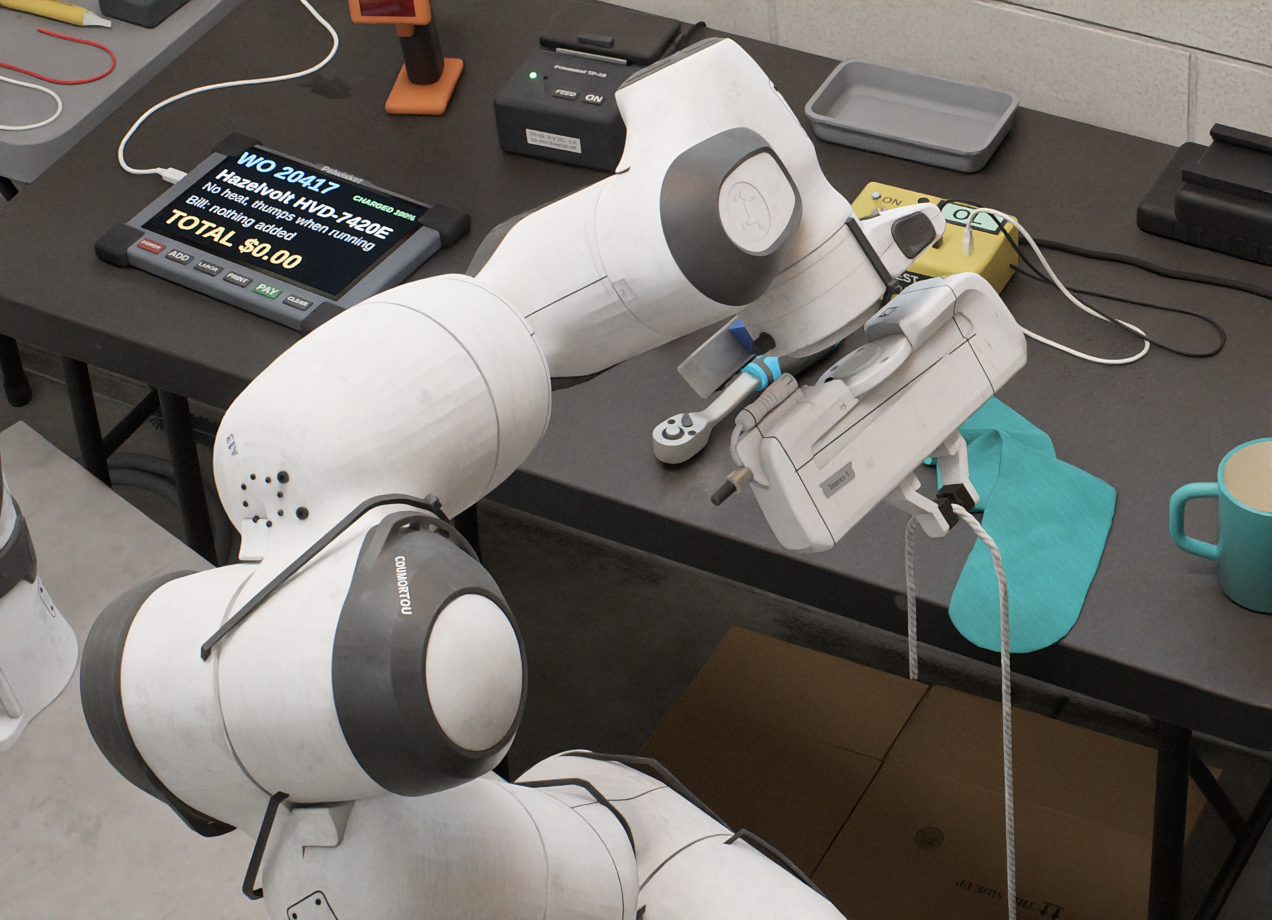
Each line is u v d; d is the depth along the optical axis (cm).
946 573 211.4
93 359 236.2
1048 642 205.8
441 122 254.9
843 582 212.0
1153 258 239.3
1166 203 240.2
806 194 167.5
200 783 130.5
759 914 150.8
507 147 250.2
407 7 244.9
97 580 226.3
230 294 234.4
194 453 257.2
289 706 125.8
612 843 144.5
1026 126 253.5
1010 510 215.0
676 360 229.8
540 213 164.2
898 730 283.4
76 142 256.8
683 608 315.6
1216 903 249.2
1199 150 245.8
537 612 315.2
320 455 130.2
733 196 159.2
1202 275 236.5
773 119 166.3
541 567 320.5
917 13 259.8
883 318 176.1
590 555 321.9
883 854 271.4
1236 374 228.1
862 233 169.3
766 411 168.9
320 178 245.6
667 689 306.4
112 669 130.4
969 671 308.3
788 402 169.9
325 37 265.6
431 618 125.3
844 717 284.8
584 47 252.1
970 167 247.3
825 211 168.2
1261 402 225.5
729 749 281.6
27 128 255.1
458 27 266.4
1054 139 252.0
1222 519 205.2
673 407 225.5
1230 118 252.1
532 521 326.2
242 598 128.7
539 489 220.7
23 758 211.7
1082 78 256.3
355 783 127.5
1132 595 209.6
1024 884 268.6
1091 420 224.0
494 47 263.8
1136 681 205.0
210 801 131.7
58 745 212.7
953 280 175.6
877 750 281.4
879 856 271.2
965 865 270.4
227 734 127.7
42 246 242.0
